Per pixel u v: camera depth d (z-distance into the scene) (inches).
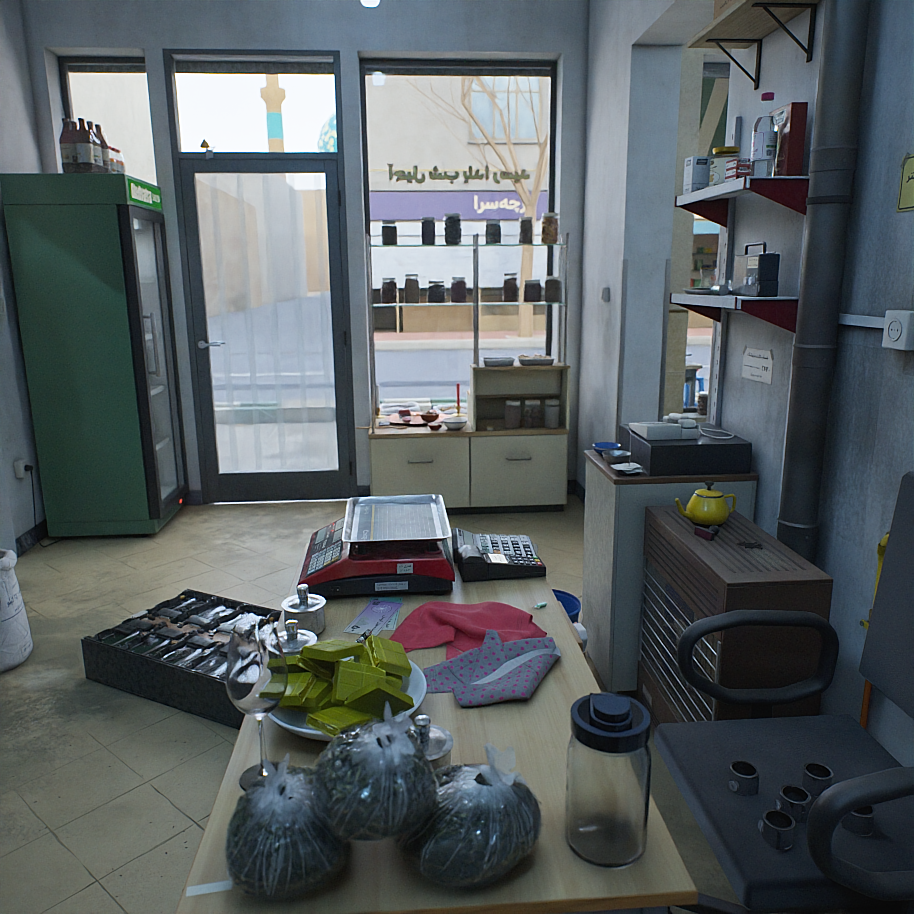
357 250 183.21
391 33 173.12
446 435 177.28
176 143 175.02
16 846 77.71
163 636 110.85
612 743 33.79
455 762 43.20
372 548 66.96
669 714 87.17
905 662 59.38
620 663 100.32
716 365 107.00
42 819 81.56
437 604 61.33
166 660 104.10
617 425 160.87
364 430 193.16
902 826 53.19
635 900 33.91
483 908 33.42
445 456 178.51
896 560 61.26
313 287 185.12
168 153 175.37
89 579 146.73
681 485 95.35
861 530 75.17
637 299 155.29
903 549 60.53
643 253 153.30
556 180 187.21
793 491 80.76
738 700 67.17
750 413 98.62
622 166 152.04
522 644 55.01
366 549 66.29
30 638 117.90
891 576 61.72
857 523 75.81
